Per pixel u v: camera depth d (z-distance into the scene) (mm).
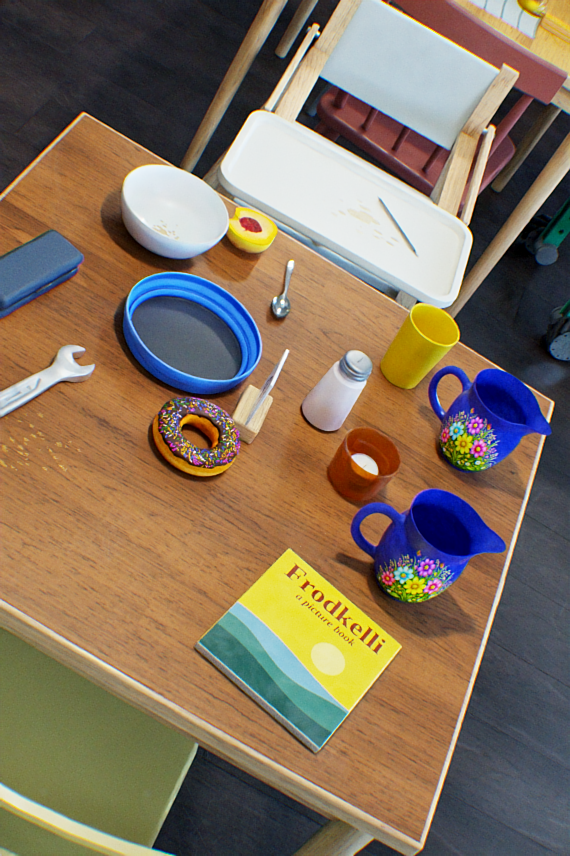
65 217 1784
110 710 1686
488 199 3737
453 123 2437
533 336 3416
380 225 2102
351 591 1592
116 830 1583
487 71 2354
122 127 3223
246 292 1847
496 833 2397
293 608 1522
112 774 1629
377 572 1594
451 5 2453
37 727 1625
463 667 1592
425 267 2084
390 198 2162
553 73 2468
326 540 1626
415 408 1848
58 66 3270
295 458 1689
